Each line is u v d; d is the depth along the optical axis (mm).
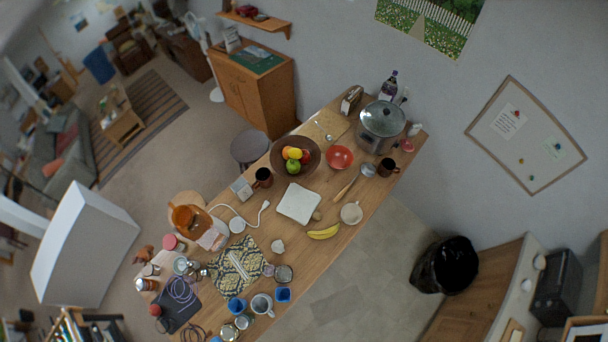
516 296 796
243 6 1479
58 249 950
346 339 1493
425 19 774
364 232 1922
